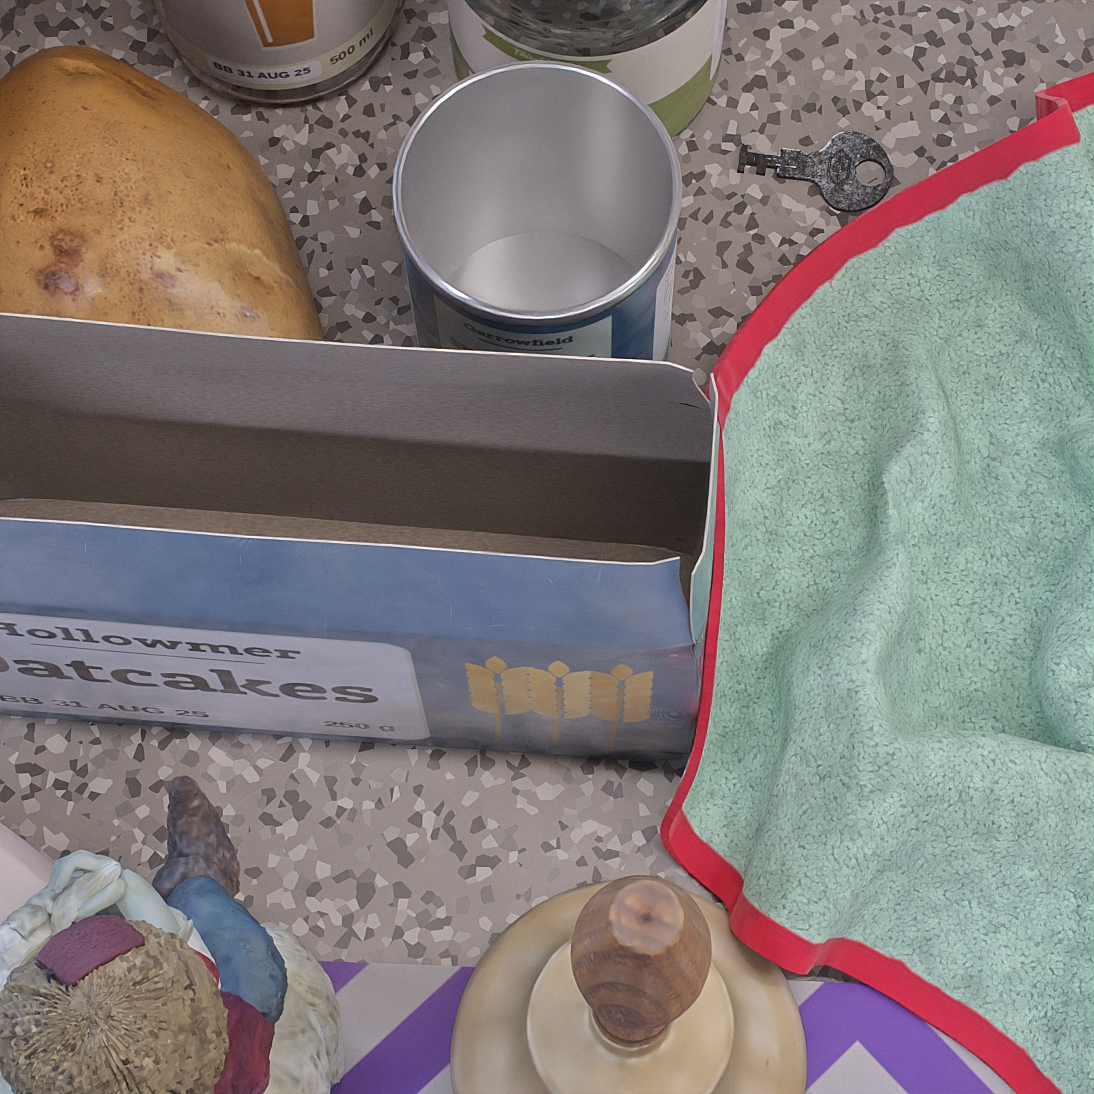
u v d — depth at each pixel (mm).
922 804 529
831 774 533
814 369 606
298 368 502
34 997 392
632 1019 421
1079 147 576
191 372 514
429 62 642
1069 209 579
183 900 471
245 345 486
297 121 636
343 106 637
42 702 564
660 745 556
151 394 529
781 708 569
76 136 551
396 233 624
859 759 528
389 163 631
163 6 609
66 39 646
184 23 606
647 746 559
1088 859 543
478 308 524
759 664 579
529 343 536
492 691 523
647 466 543
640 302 539
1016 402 602
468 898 564
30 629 508
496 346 541
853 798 527
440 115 546
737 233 623
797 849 534
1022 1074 543
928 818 531
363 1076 548
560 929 542
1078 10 644
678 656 494
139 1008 390
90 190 546
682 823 562
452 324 542
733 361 594
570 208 607
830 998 552
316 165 631
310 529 595
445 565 468
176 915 465
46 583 485
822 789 534
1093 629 547
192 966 401
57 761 577
